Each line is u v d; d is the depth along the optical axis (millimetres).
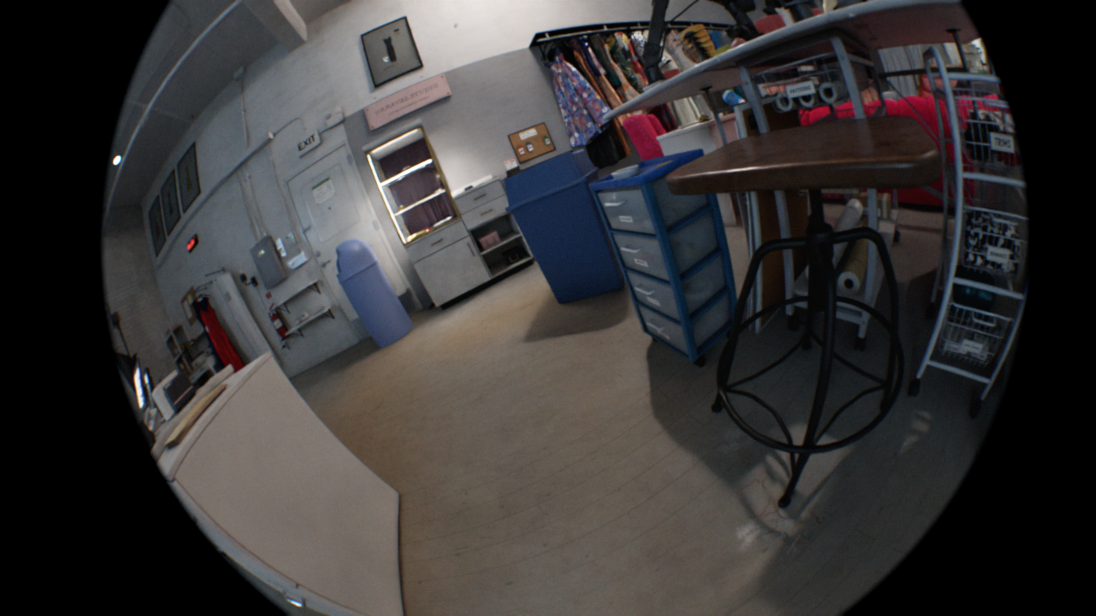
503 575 368
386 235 2742
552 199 1563
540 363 1307
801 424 483
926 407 193
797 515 268
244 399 307
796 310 866
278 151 2087
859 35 329
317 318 2484
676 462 591
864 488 194
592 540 444
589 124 2833
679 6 3739
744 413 628
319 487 368
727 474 483
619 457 684
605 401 931
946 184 250
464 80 2824
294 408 483
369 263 2243
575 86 2719
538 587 325
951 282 180
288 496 244
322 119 2274
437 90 2709
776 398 608
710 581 227
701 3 3921
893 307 288
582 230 1593
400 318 2395
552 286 1776
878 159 149
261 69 1716
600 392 985
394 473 798
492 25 2817
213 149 1554
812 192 351
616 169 3612
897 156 129
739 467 483
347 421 1230
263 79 1774
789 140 353
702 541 340
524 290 2325
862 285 576
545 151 3246
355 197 2562
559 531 493
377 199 2663
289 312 2321
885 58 2779
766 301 852
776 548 223
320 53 2079
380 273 2350
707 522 384
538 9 2973
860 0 3102
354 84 2356
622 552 387
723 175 336
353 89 2364
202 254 1617
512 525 536
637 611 210
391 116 2569
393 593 227
